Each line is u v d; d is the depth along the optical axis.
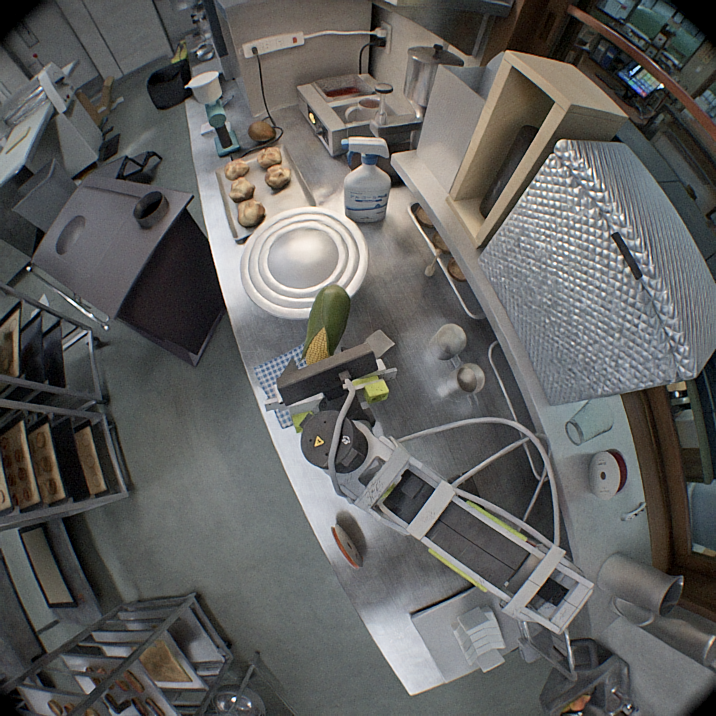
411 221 0.779
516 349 0.560
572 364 0.432
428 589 0.607
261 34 0.543
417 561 0.622
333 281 0.638
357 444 0.318
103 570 1.281
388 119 0.633
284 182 0.770
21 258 1.465
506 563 0.260
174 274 1.088
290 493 1.446
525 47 0.356
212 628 1.151
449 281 0.747
